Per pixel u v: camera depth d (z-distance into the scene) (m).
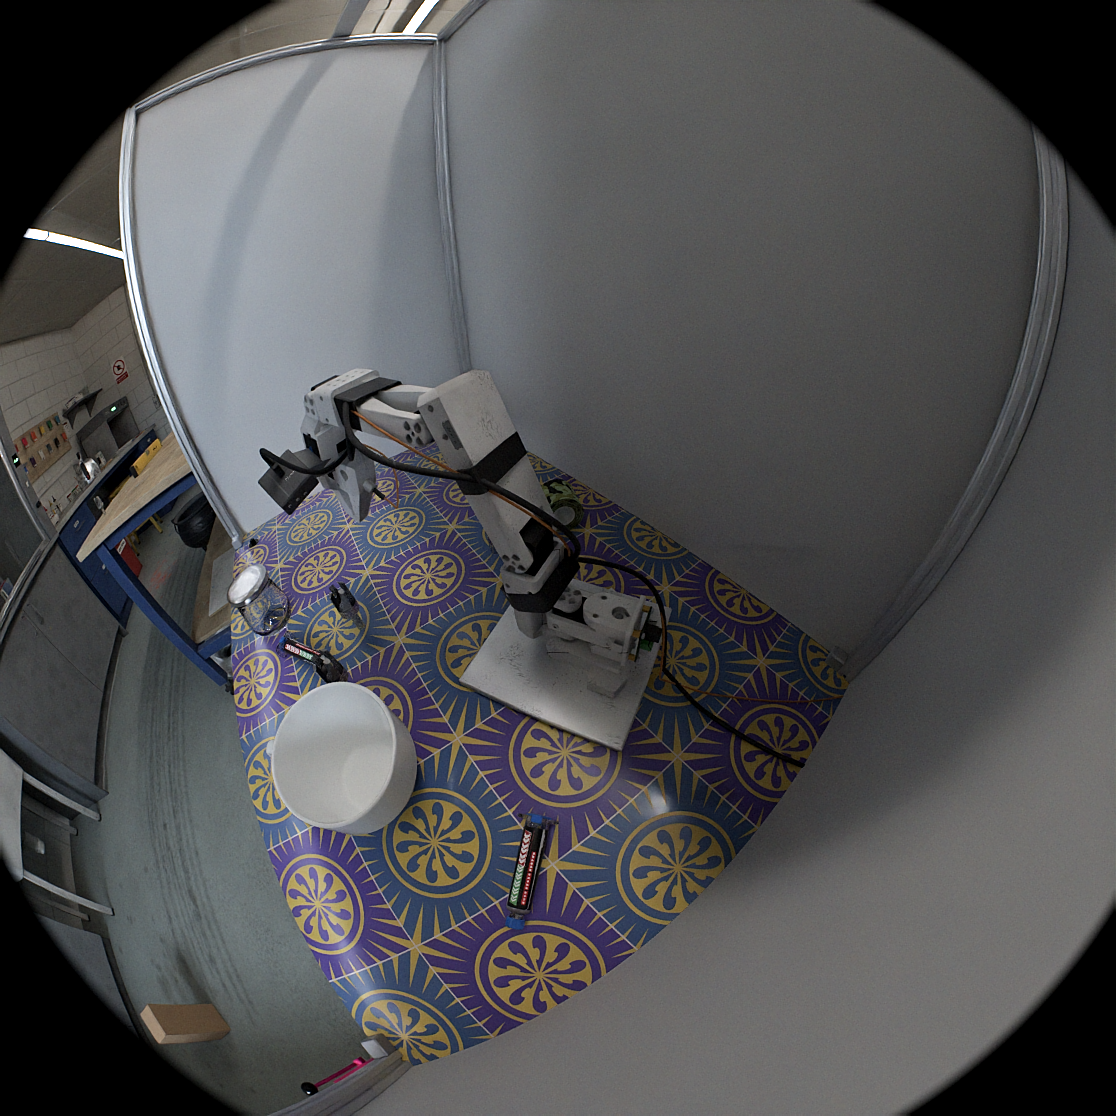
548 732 0.307
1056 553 0.052
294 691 0.323
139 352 1.374
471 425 0.212
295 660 0.352
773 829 0.199
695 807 0.251
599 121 0.188
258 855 0.606
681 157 0.179
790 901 0.099
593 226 0.297
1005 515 0.111
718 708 0.314
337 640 0.375
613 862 0.224
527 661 0.349
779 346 0.243
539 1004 0.135
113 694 0.829
